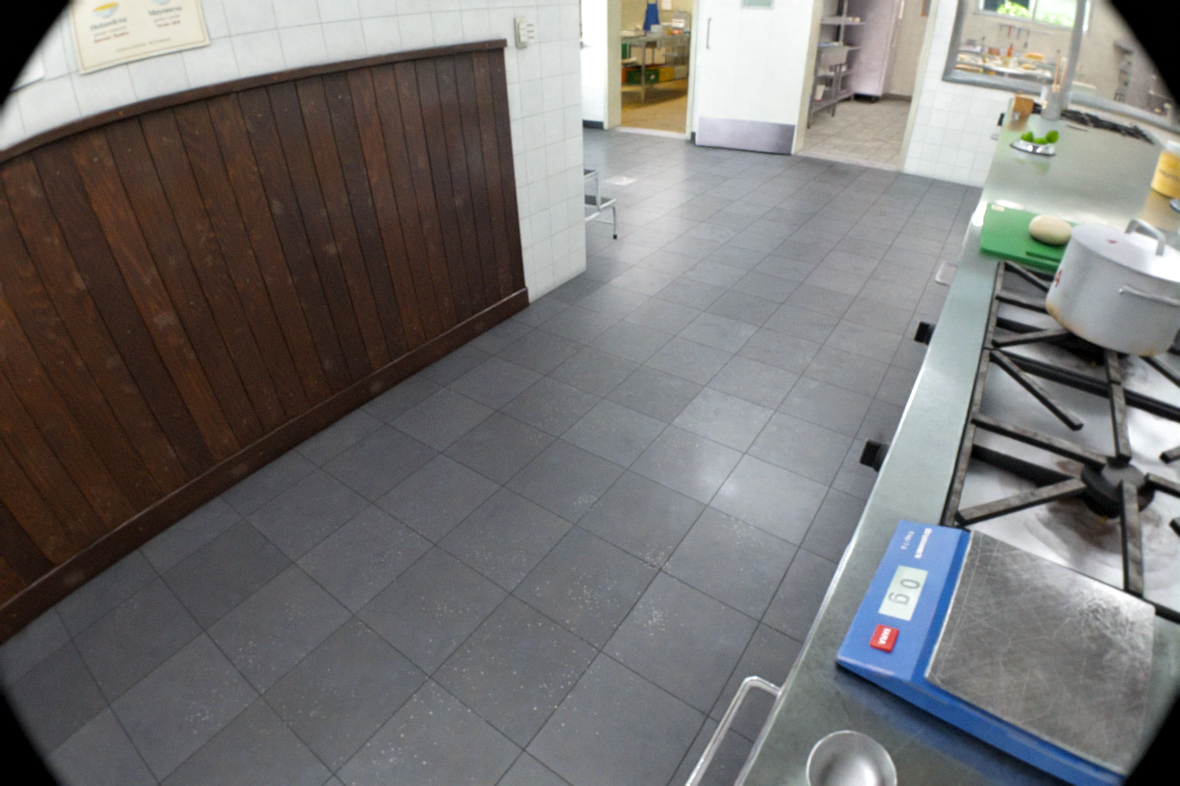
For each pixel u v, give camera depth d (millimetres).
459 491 1871
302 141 1706
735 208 4146
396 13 1805
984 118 4402
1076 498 661
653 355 2527
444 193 2251
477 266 2546
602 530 1725
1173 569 558
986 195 1515
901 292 2999
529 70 2398
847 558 543
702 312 2845
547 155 2690
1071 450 637
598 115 6541
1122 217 1418
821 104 6836
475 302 2614
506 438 2085
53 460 1397
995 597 446
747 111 5413
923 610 456
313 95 1677
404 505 1825
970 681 390
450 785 1154
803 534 1694
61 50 1087
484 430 2126
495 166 2424
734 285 3089
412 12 1851
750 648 1403
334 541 1707
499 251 2629
